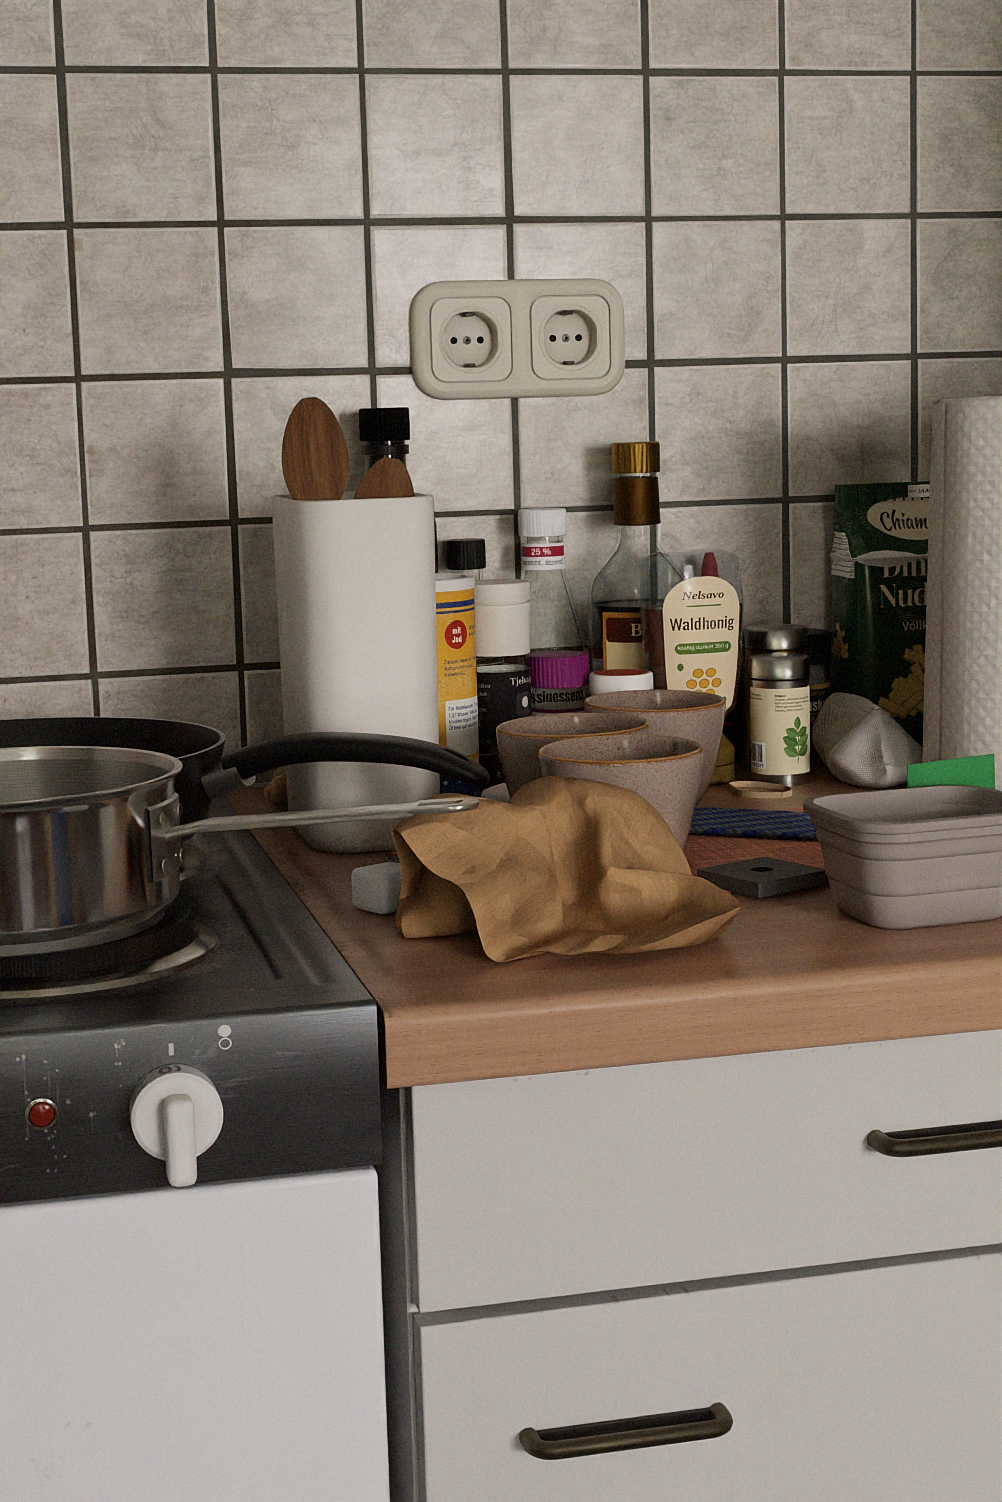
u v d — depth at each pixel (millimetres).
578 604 1659
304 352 1589
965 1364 1127
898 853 1123
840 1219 1101
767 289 1659
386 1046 1019
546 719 1415
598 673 1545
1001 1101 1113
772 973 1065
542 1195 1064
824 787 1552
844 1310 1107
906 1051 1097
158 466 1576
